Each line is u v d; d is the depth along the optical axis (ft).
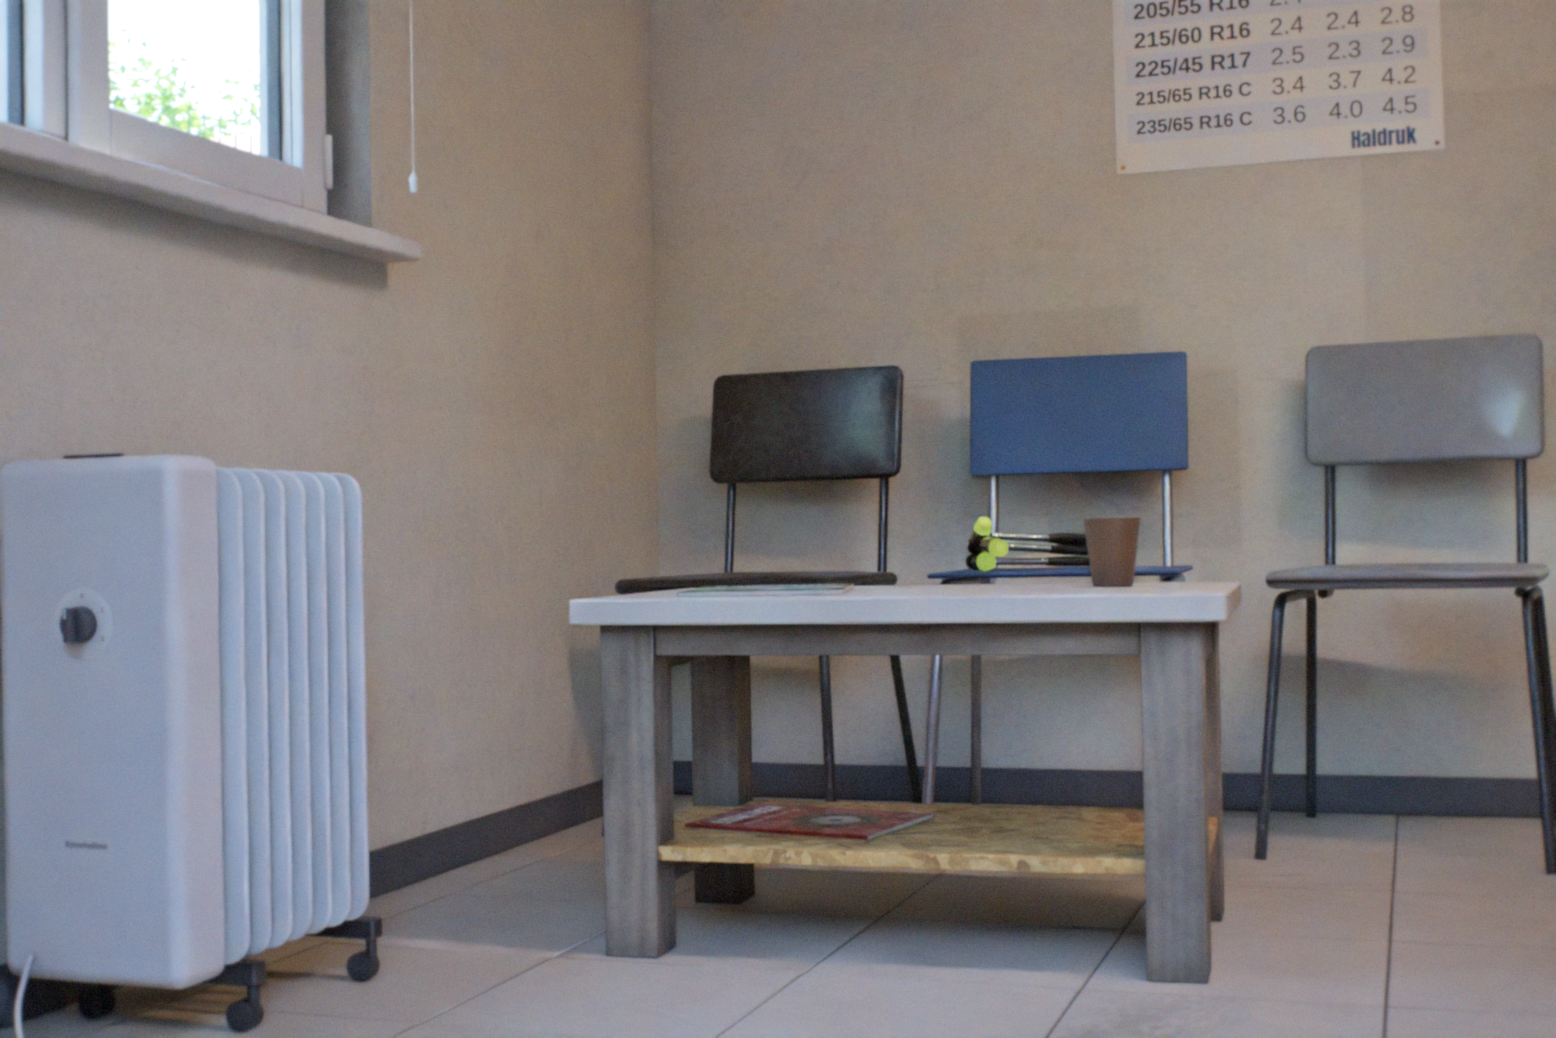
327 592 7.125
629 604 7.521
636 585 10.710
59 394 7.004
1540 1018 6.360
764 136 12.314
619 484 11.944
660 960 7.553
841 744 12.106
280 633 6.734
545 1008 6.810
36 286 6.898
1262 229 11.251
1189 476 11.384
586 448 11.481
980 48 11.836
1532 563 10.105
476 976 7.326
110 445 7.276
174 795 6.167
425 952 7.779
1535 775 10.717
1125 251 11.523
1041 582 11.682
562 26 11.287
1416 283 10.955
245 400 8.132
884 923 8.196
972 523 11.831
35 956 6.340
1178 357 11.110
